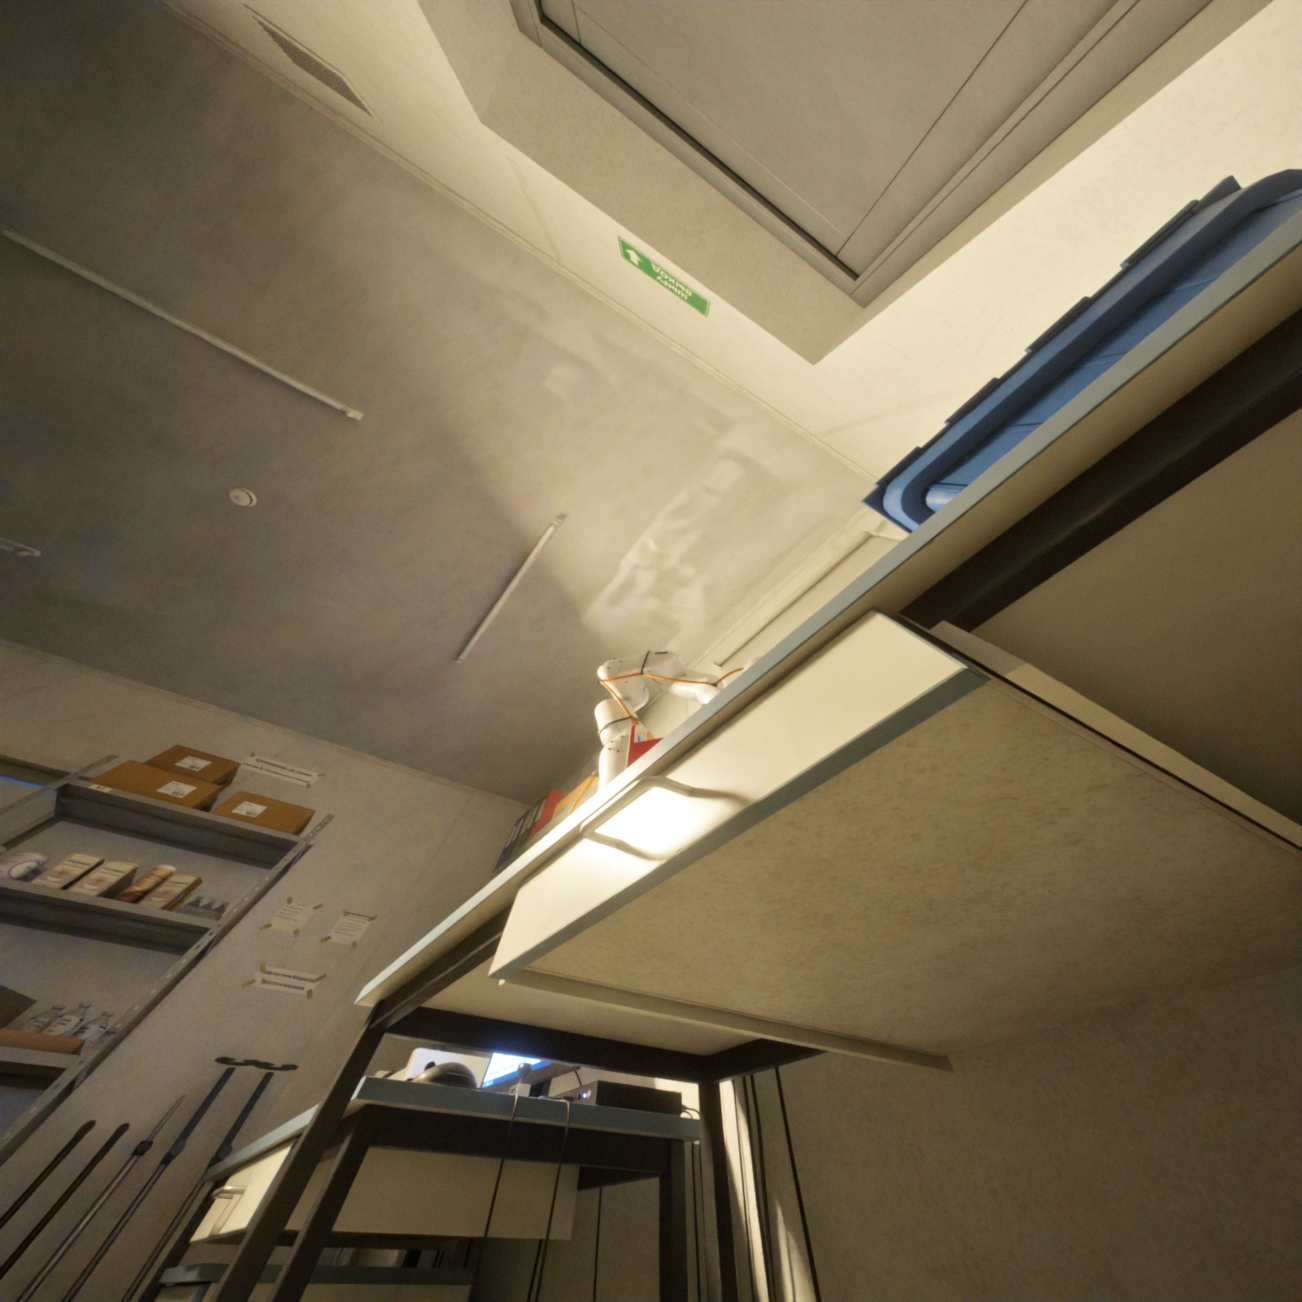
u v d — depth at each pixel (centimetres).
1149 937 35.1
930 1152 54.7
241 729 268.7
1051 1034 53.2
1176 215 35.7
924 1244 50.4
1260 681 30.7
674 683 93.4
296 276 157.1
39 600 230.4
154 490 198.9
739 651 208.2
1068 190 45.6
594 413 181.4
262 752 262.9
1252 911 32.7
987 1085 54.6
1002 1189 48.6
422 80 91.4
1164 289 34.6
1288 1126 38.8
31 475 195.3
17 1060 120.7
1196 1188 40.2
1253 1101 40.8
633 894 28.9
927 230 79.9
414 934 221.3
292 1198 46.3
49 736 217.0
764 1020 45.5
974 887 30.8
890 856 28.7
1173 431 20.1
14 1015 137.7
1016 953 36.7
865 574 28.2
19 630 240.8
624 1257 74.7
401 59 88.4
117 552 215.5
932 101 61.6
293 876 217.1
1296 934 34.8
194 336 166.9
